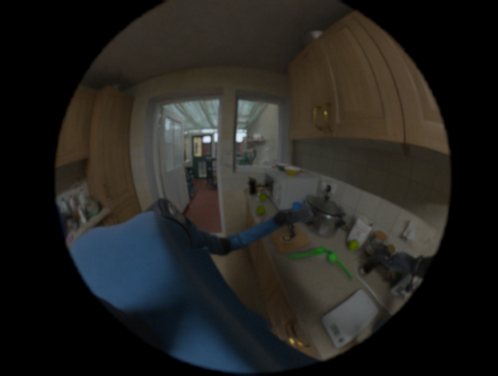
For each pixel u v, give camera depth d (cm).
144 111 75.2
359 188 50.5
